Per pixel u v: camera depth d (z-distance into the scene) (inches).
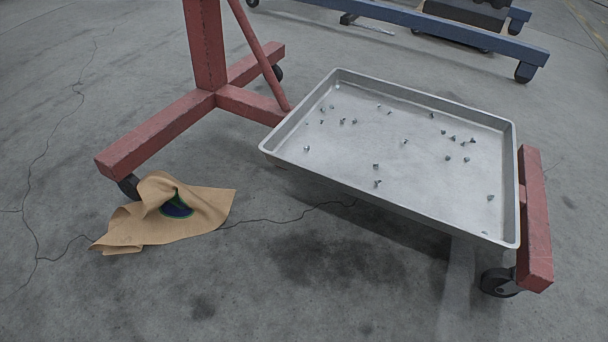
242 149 35.82
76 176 30.55
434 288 25.46
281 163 24.74
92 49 51.64
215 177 32.32
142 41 54.91
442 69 56.54
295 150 26.83
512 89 53.89
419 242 28.69
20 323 19.54
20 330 19.16
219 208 29.31
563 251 29.04
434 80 52.91
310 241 27.77
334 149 27.39
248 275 24.94
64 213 27.17
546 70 62.97
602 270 27.56
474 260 27.70
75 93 41.40
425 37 68.01
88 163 32.03
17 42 53.29
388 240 28.57
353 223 29.61
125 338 20.37
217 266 25.24
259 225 28.51
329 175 22.98
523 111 48.51
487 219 23.06
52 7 68.12
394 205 22.17
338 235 28.49
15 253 23.53
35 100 39.57
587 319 23.81
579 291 25.82
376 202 22.89
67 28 58.32
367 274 25.93
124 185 27.74
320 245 27.56
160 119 29.09
